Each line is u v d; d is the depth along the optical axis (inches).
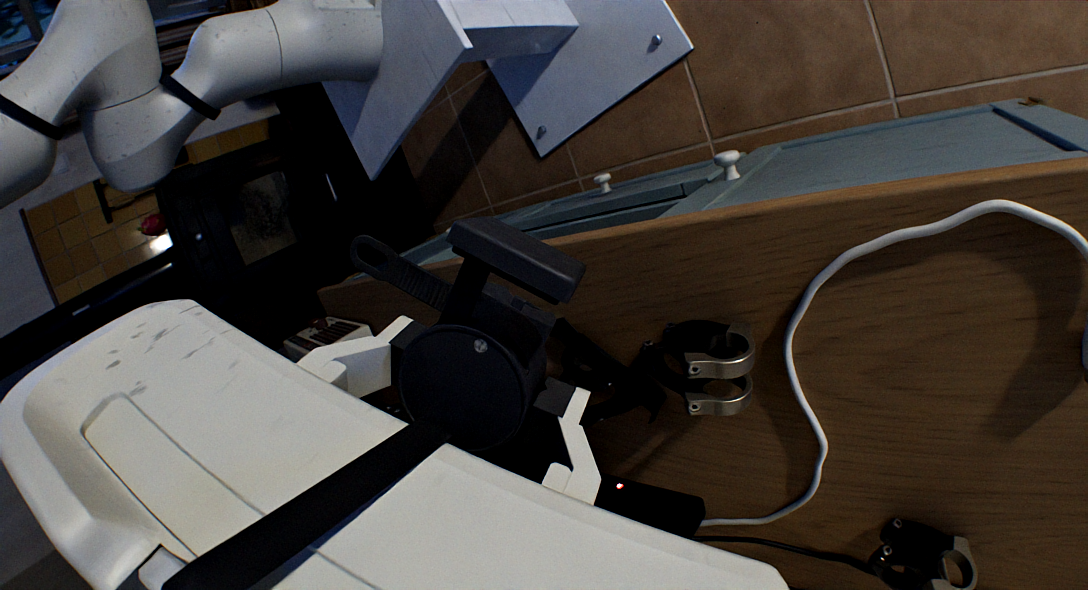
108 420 3.10
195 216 46.64
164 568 1.99
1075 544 6.73
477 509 3.41
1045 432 7.05
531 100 38.61
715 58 27.11
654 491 14.50
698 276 13.05
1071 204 5.43
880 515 11.55
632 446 18.67
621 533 3.44
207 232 47.95
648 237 13.66
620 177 36.89
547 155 41.00
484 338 4.73
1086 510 6.41
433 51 18.88
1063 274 5.96
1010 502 8.14
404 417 27.64
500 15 26.57
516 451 19.97
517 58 37.37
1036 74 14.08
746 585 3.11
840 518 12.74
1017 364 7.31
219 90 16.30
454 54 18.14
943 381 8.91
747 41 25.12
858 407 10.98
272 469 3.23
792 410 12.61
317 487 2.94
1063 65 12.77
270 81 18.22
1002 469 8.17
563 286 3.89
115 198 52.25
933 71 18.24
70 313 40.73
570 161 39.58
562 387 5.40
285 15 17.29
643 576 3.12
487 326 4.91
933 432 9.50
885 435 10.62
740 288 12.25
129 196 53.86
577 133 37.68
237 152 50.51
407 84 21.12
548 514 3.49
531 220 30.19
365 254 77.59
